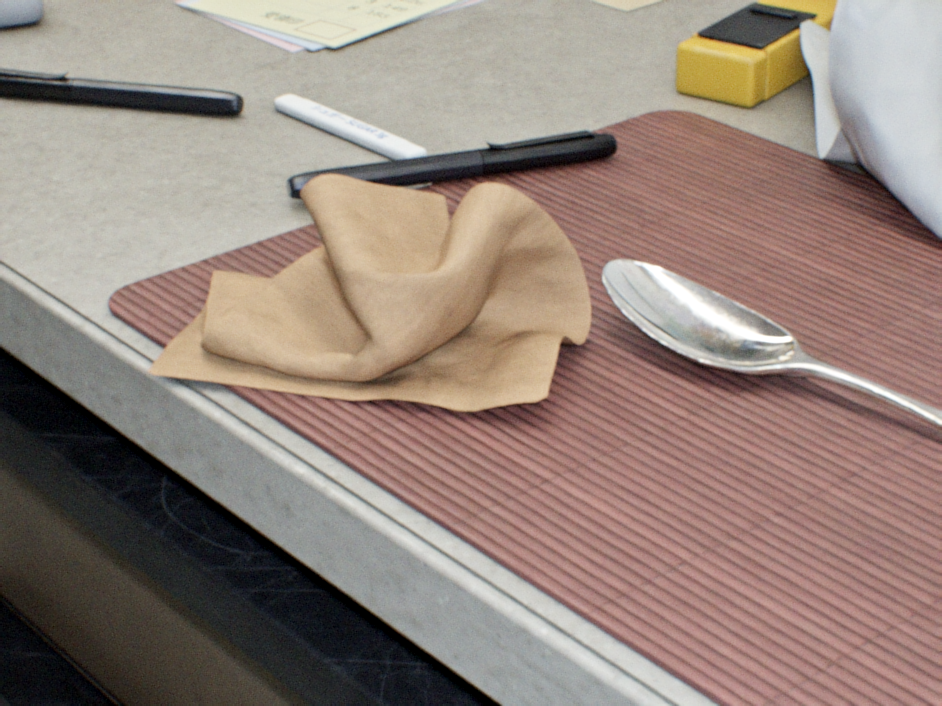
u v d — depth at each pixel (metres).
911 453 0.600
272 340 0.641
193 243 0.750
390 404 0.630
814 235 0.744
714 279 0.710
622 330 0.675
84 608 0.861
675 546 0.555
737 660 0.508
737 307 0.668
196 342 0.663
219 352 0.647
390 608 0.581
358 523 0.580
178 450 0.658
